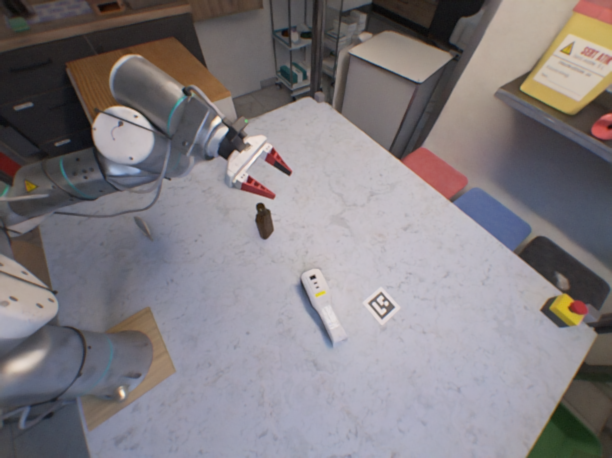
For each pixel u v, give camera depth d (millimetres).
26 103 1253
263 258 731
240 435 515
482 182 1199
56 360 359
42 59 1177
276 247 753
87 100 1038
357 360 602
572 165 883
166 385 554
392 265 741
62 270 681
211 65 2080
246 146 446
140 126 387
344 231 795
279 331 628
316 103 1163
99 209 792
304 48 2370
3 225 406
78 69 1164
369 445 517
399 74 1102
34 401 355
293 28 2177
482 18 872
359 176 927
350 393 565
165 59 1245
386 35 1320
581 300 899
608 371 724
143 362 550
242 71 2282
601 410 1195
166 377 555
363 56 1174
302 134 1038
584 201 909
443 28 3175
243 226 786
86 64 1191
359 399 560
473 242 798
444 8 3048
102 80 1122
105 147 385
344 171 936
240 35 2045
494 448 524
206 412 533
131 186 527
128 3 1264
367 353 611
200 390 553
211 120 398
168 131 411
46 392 358
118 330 600
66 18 1199
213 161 930
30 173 458
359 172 938
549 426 974
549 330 662
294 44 2023
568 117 699
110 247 725
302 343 616
